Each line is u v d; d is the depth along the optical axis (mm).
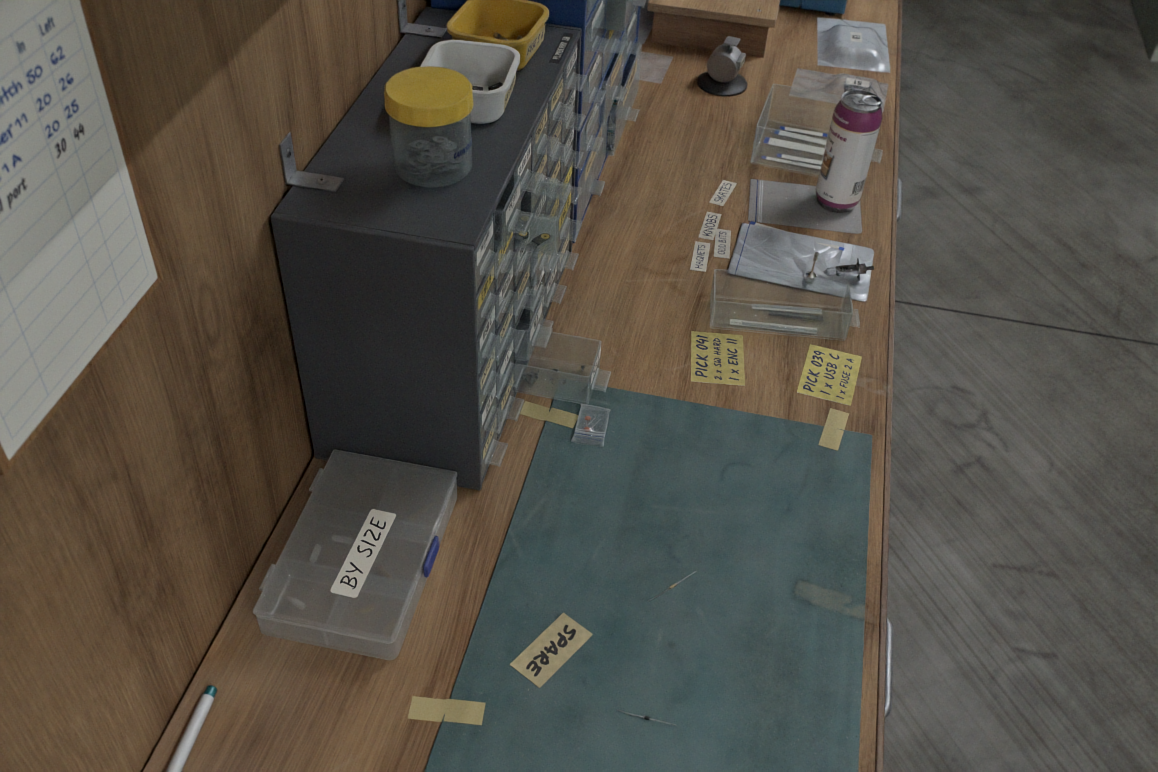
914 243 2610
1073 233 2664
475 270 839
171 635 779
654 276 1184
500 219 876
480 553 909
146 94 627
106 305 595
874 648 857
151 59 625
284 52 789
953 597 1876
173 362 712
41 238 531
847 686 830
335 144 871
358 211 807
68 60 527
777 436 1016
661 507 949
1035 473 2091
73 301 565
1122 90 3191
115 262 597
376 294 828
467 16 984
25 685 614
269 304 841
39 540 603
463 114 799
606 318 1131
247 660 829
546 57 988
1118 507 2037
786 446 1007
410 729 794
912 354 2323
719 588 890
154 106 637
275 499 922
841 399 1057
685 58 1541
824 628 867
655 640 853
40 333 543
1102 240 2648
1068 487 2068
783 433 1019
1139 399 2250
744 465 988
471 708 805
